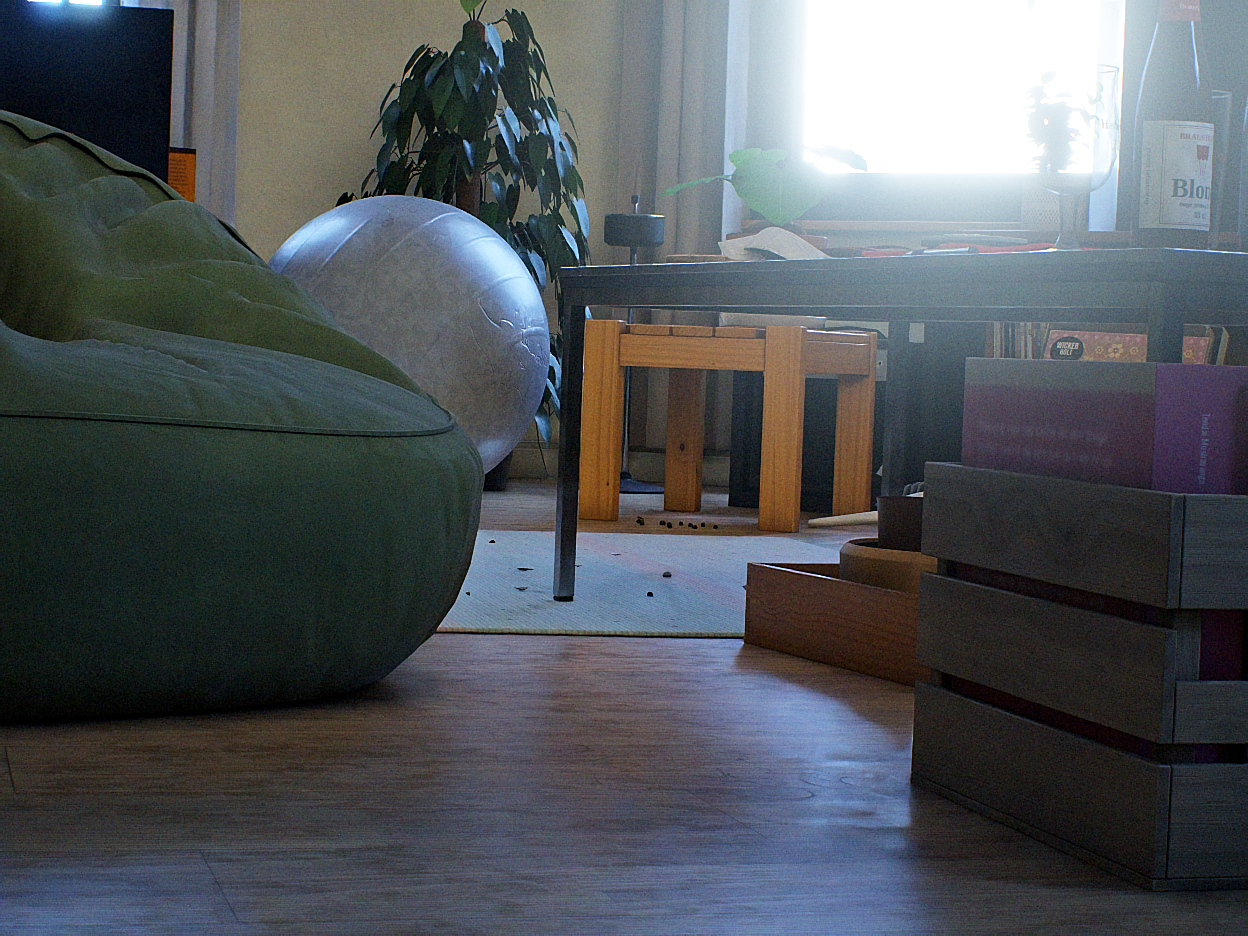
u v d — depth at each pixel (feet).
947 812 5.718
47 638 6.289
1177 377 5.054
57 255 7.676
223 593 6.531
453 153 17.763
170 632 6.481
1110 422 5.229
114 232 7.961
